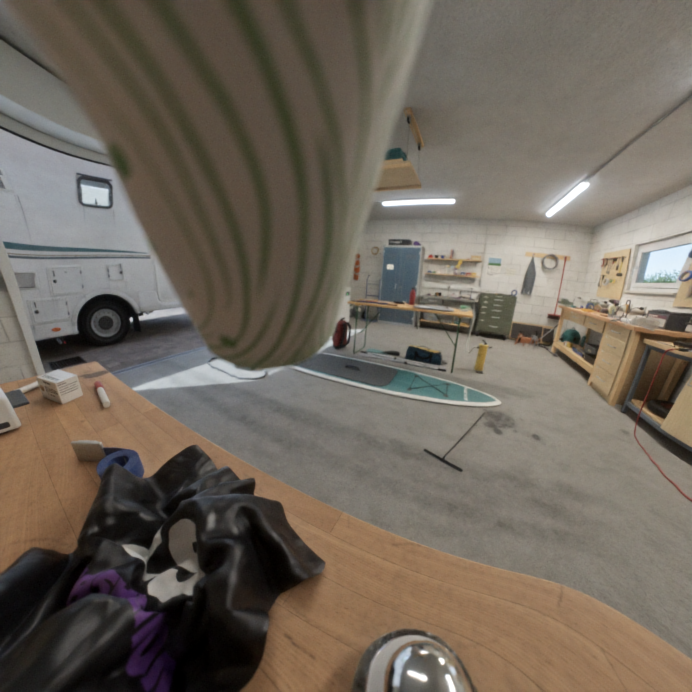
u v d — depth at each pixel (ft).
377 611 0.520
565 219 12.319
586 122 4.486
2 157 6.042
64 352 9.056
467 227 16.129
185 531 0.577
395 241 17.454
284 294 0.179
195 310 0.193
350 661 0.404
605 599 2.086
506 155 7.001
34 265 7.009
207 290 0.166
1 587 0.401
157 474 0.874
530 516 3.348
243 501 0.653
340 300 0.249
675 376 5.684
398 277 17.807
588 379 9.204
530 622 0.455
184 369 8.567
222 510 0.597
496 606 0.500
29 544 0.544
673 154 5.097
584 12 2.765
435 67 3.914
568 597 0.496
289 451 4.915
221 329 0.202
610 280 10.180
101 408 1.305
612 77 3.467
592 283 12.477
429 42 3.343
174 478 0.875
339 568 0.643
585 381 8.985
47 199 6.954
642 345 6.151
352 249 0.200
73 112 4.163
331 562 0.661
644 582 2.240
